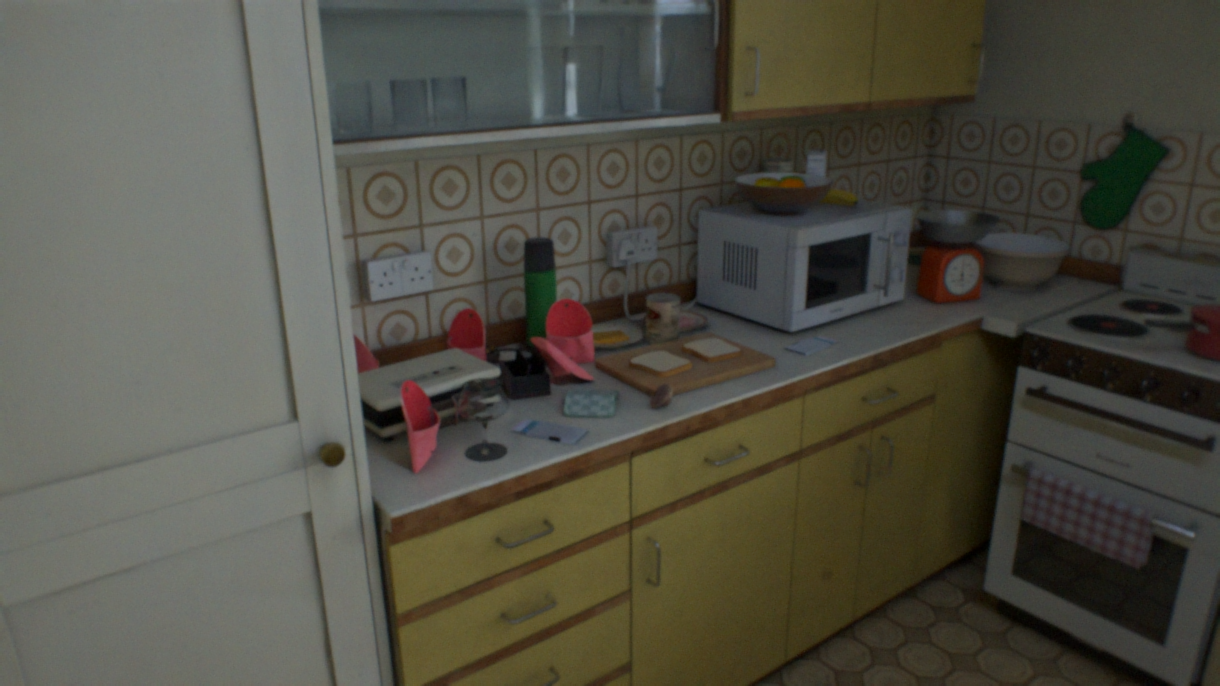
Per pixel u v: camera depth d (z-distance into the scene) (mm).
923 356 2246
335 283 1267
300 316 1247
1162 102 2407
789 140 2570
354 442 1350
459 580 1517
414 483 1470
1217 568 1979
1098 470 2158
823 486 2121
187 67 1084
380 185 1846
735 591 2013
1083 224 2645
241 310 1202
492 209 2025
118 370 1125
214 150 1128
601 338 2122
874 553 2351
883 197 2916
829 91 2158
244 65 1124
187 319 1161
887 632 2489
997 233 2686
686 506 1829
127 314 1115
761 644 2134
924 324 2256
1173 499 2050
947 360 2325
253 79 1127
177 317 1153
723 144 2414
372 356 1776
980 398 2491
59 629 1160
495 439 1630
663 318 2079
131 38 1039
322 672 1429
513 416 1729
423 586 1474
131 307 1115
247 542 1293
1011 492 2364
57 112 1012
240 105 1133
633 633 1833
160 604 1236
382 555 1444
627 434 1648
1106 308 2385
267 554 1317
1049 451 2252
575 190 2153
